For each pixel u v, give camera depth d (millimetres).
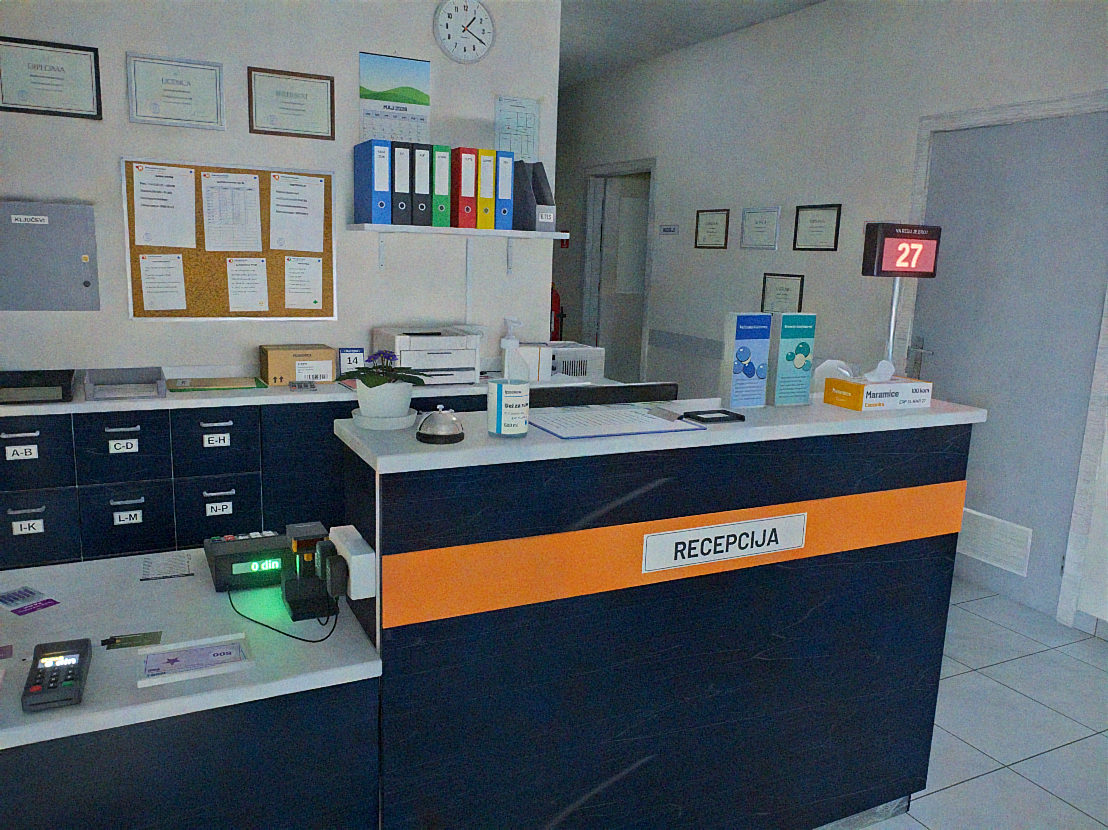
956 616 3585
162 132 3216
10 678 1373
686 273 5782
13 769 1263
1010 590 3766
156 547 3051
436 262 3785
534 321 4052
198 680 1387
